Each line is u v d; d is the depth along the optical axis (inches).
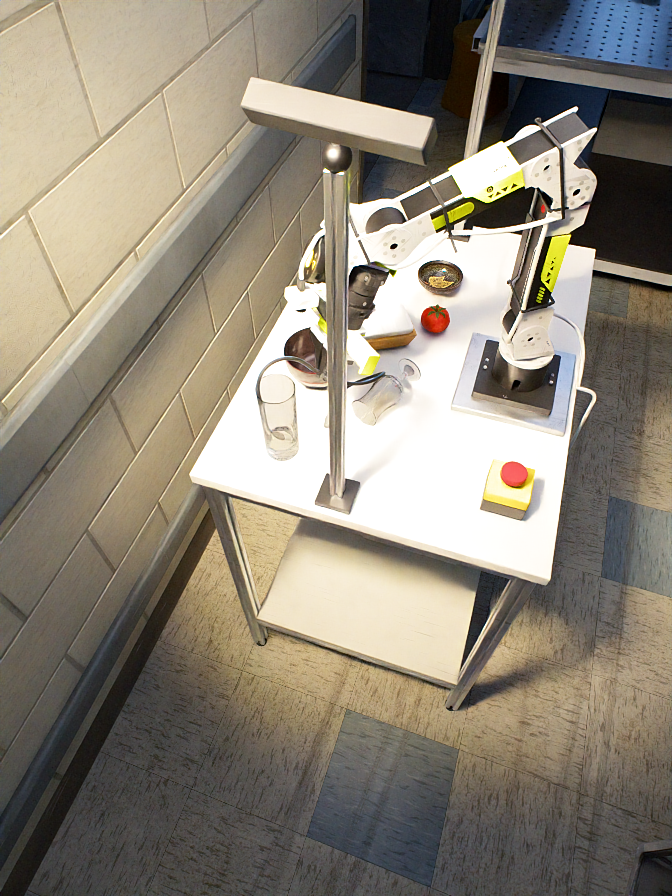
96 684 56.24
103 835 57.78
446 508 39.05
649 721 63.76
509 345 42.05
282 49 60.58
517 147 30.74
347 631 60.24
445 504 39.23
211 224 53.96
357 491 39.43
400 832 57.94
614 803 59.36
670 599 71.65
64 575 48.61
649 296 103.44
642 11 83.90
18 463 38.46
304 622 60.78
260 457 41.40
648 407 88.97
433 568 64.22
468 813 58.86
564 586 72.60
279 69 61.11
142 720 63.78
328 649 68.16
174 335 55.18
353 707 64.56
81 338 41.51
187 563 72.09
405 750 62.11
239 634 69.16
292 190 72.85
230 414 43.62
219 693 65.38
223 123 53.51
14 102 32.43
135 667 65.85
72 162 37.60
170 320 53.81
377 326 47.58
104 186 40.94
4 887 52.23
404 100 145.00
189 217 50.34
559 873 56.06
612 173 108.99
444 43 145.17
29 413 38.25
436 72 150.01
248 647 68.29
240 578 53.74
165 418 57.71
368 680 66.19
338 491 38.45
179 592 71.89
